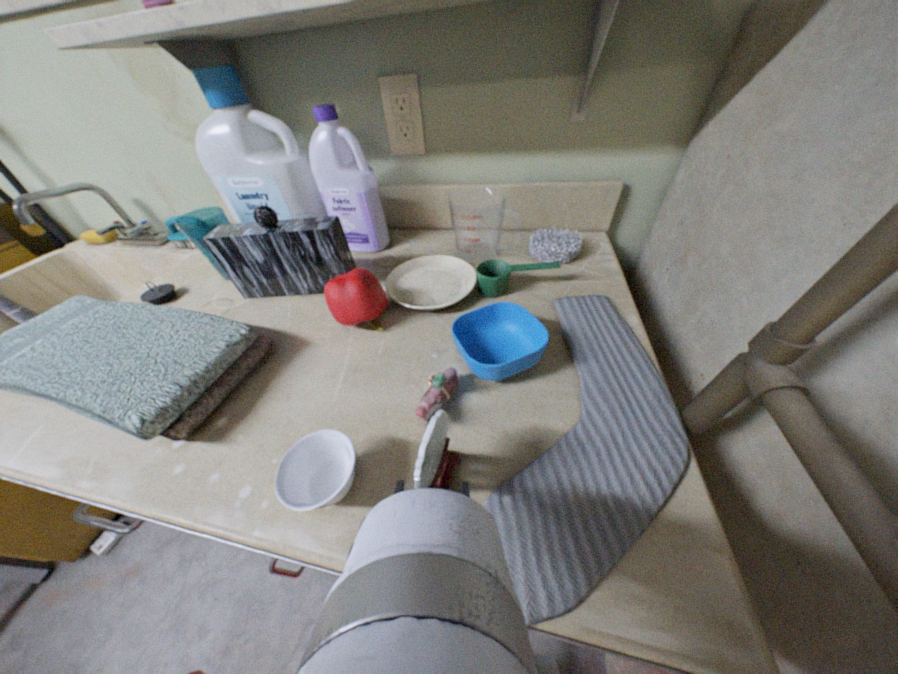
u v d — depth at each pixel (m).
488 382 0.337
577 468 0.253
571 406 0.306
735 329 0.326
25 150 0.734
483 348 0.367
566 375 0.334
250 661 0.815
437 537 0.119
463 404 0.319
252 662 0.813
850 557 0.205
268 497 0.266
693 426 0.277
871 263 0.151
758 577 0.271
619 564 0.212
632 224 0.563
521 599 0.198
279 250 0.435
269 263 0.451
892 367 0.192
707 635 0.184
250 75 0.517
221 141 0.458
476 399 0.322
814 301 0.175
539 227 0.585
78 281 0.869
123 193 0.768
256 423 0.323
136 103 0.593
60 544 0.958
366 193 0.502
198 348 0.329
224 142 0.458
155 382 0.296
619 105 0.445
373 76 0.482
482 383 0.336
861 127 0.223
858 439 0.207
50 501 0.927
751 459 0.290
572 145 0.493
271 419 0.325
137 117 0.614
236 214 0.549
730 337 0.332
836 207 0.235
